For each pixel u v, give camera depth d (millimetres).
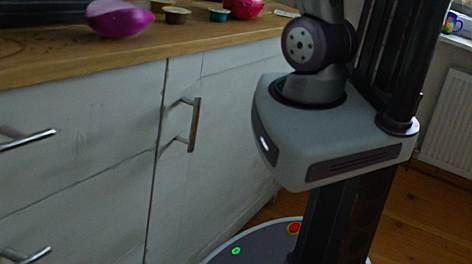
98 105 436
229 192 853
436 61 1596
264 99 465
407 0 524
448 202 1543
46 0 416
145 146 534
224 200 842
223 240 897
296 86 469
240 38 654
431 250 1231
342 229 620
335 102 528
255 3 737
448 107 1536
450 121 1551
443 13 462
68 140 415
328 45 463
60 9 430
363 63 620
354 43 530
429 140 1583
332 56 480
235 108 751
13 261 383
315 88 477
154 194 589
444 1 454
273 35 767
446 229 1365
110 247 536
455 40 1429
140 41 476
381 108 550
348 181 618
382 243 1189
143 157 537
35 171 391
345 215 615
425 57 474
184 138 593
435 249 1242
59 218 438
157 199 601
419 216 1387
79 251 484
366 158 461
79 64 386
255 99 488
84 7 456
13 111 350
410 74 478
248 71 750
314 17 476
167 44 496
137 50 451
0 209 370
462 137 1559
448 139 1568
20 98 352
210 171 741
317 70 480
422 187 1589
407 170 1686
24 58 350
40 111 374
